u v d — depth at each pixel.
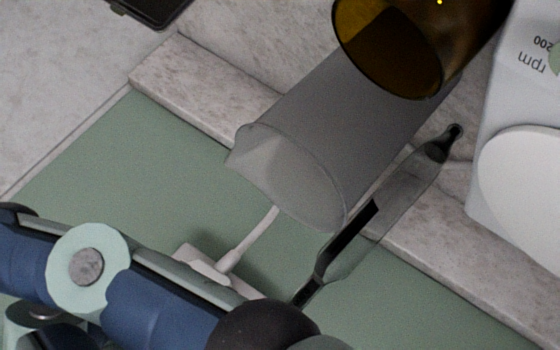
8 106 1.013
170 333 0.172
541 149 0.683
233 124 0.965
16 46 1.051
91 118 0.999
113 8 0.811
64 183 0.958
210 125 0.966
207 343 0.169
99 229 0.182
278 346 0.165
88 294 0.179
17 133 0.996
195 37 1.012
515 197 0.734
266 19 0.916
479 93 0.800
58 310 0.198
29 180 0.967
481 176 0.743
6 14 1.073
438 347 0.855
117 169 0.963
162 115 0.991
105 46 1.044
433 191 0.915
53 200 0.950
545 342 0.841
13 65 1.038
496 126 0.711
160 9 0.813
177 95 0.985
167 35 1.046
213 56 1.007
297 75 0.943
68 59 1.038
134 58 1.034
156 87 0.992
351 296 0.883
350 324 0.870
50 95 1.016
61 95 1.016
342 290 0.887
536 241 0.752
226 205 0.936
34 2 1.079
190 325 0.171
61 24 1.062
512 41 0.659
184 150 0.969
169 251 0.916
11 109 1.011
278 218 0.926
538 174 0.702
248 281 0.896
